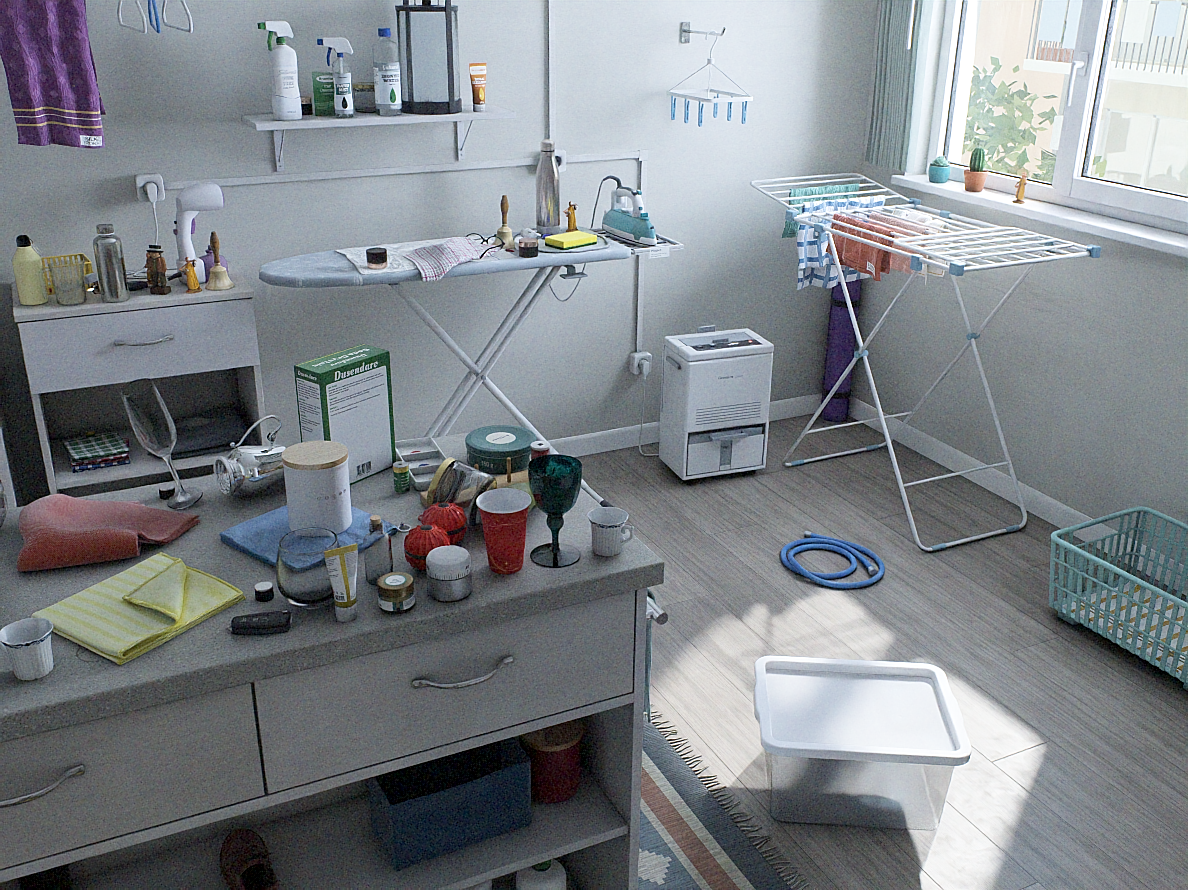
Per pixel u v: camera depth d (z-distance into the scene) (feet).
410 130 12.028
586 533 5.907
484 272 11.152
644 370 14.118
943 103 13.705
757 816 8.339
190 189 10.565
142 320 10.315
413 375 13.040
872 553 11.964
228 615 5.137
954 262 10.706
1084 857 7.988
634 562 5.627
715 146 13.697
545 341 13.630
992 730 9.305
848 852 8.010
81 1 9.505
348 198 11.997
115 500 6.211
